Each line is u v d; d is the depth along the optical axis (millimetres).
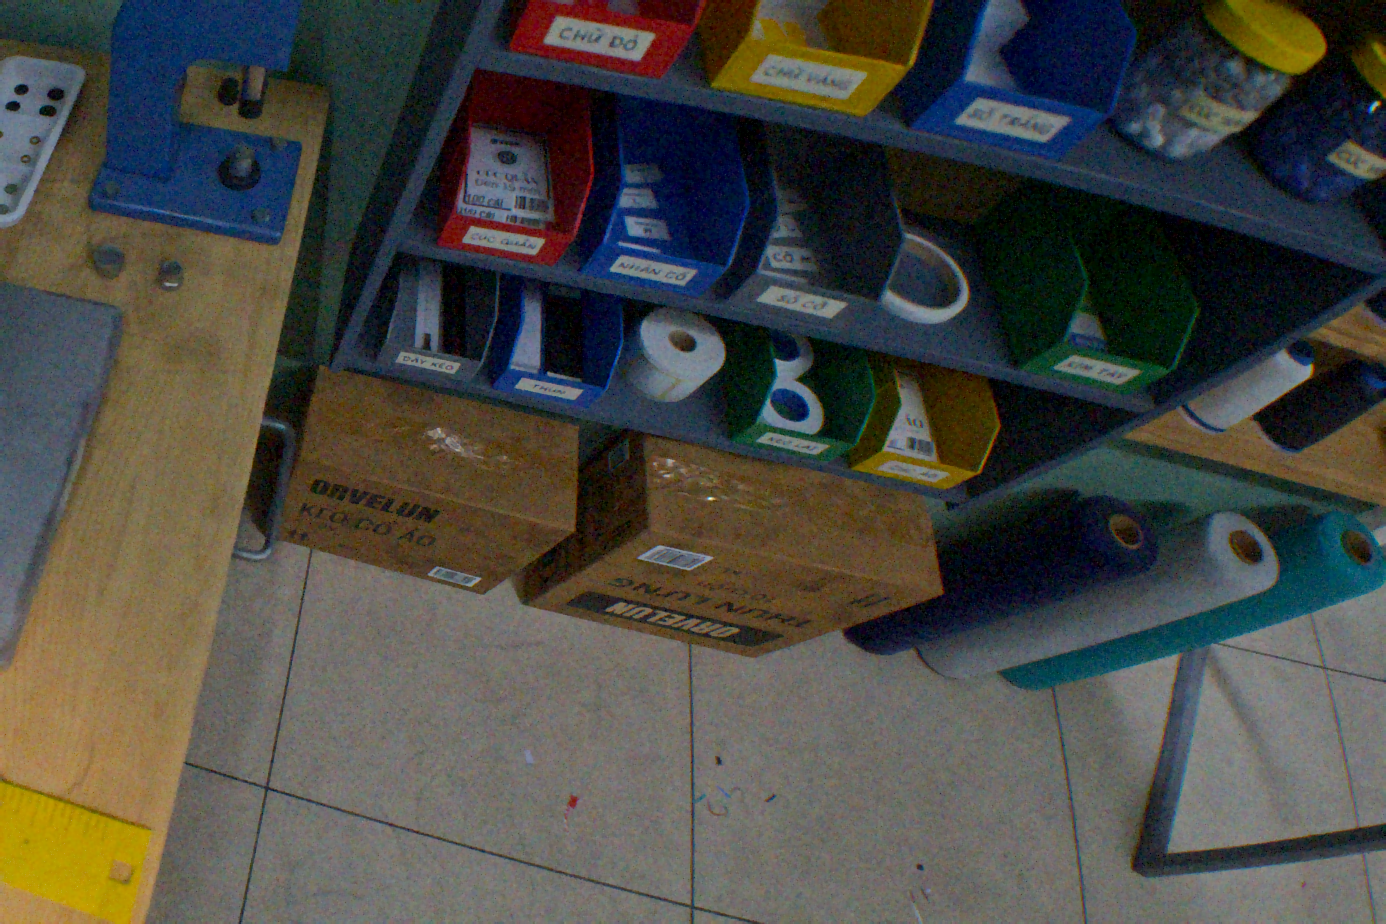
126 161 642
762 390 726
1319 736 990
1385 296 490
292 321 1090
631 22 463
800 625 1025
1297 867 907
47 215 658
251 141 664
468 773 1117
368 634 1226
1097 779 1020
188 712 461
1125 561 789
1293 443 620
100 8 763
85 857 423
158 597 496
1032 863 980
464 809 1094
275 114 701
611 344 762
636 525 954
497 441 1047
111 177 653
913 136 455
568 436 1045
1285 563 737
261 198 632
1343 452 624
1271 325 466
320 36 718
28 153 690
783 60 449
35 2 778
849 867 1010
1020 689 1097
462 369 799
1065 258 544
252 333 588
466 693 1172
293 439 651
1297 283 450
